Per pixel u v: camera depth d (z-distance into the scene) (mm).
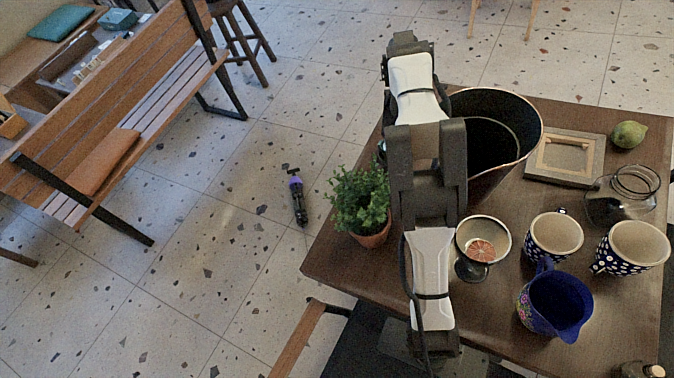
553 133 826
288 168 1953
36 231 2123
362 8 2617
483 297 691
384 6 2570
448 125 385
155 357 1550
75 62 2166
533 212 759
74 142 1360
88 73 1981
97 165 1560
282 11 2836
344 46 2420
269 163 2003
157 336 1600
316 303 852
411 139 420
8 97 2215
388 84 595
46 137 1257
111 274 1836
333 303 1509
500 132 726
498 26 2197
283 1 2916
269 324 1520
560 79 1875
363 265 779
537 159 801
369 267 774
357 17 2569
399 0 2571
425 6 2466
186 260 1782
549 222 677
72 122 1328
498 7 2294
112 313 1712
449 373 627
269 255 1696
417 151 434
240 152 2098
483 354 631
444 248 454
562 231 675
